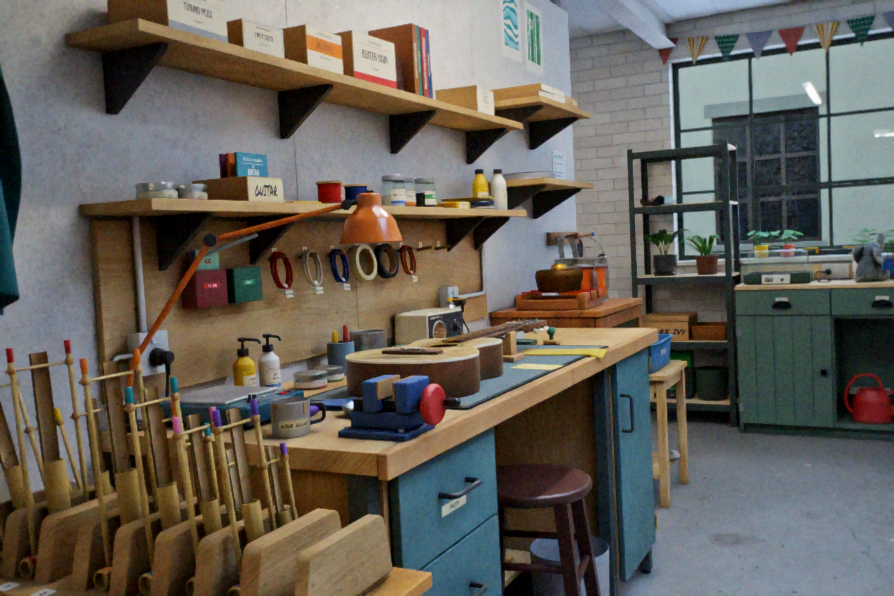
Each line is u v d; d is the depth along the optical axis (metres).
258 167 1.898
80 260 1.649
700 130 5.620
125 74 1.677
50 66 1.601
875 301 4.644
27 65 1.559
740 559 3.115
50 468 1.360
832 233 5.312
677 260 5.699
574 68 5.865
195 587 1.163
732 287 5.144
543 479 2.121
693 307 5.617
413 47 2.479
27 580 1.310
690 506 3.736
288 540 1.173
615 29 5.657
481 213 2.824
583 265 3.489
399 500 1.451
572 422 2.691
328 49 2.095
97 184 1.688
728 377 5.549
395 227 1.725
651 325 5.395
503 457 2.808
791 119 5.369
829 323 4.756
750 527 3.441
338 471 1.415
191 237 1.760
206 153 1.958
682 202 5.707
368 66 2.264
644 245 5.682
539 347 2.583
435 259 2.892
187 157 1.904
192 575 1.227
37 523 1.362
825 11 5.148
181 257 1.854
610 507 2.613
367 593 1.222
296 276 2.211
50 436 1.388
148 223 1.774
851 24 5.080
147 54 1.647
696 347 5.243
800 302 4.814
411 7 2.821
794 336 4.841
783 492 3.874
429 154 2.911
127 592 1.222
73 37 1.619
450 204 2.744
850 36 5.159
